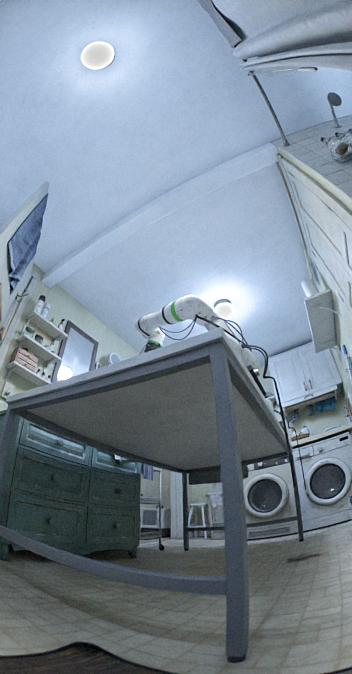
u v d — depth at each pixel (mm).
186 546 1633
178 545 1910
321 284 2036
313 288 1884
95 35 838
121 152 1488
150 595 595
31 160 1460
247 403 951
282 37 406
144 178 1640
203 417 1049
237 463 448
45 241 1995
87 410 999
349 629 141
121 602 508
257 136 1378
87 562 427
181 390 849
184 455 1617
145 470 1891
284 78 1032
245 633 209
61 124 1294
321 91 1044
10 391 1536
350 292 1230
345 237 976
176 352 680
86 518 1175
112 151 1479
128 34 856
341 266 1205
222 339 640
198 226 1937
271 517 1858
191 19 775
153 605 499
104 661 157
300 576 589
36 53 863
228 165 1472
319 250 1581
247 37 651
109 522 1286
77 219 1864
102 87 1131
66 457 1273
